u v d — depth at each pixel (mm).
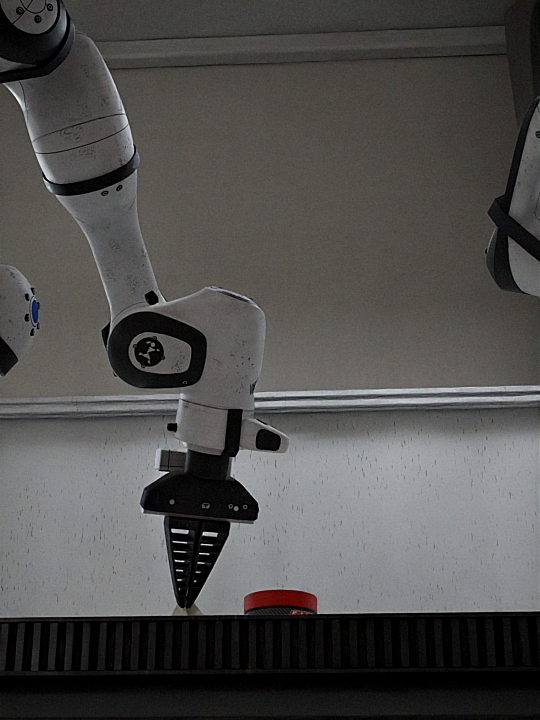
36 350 2899
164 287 2943
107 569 2184
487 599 2120
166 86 3173
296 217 2995
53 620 961
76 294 2951
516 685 958
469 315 2862
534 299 2868
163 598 2150
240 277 2941
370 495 2200
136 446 2267
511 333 2837
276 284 2927
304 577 2145
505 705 952
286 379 2829
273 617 950
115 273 1524
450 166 3024
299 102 3127
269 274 2939
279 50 3132
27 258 2999
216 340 1431
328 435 2253
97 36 3167
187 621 955
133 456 2260
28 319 1249
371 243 2954
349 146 3066
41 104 1383
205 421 1438
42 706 976
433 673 929
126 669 947
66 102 1378
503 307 2865
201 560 1486
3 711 977
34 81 1371
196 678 951
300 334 2871
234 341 1431
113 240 1512
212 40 3153
